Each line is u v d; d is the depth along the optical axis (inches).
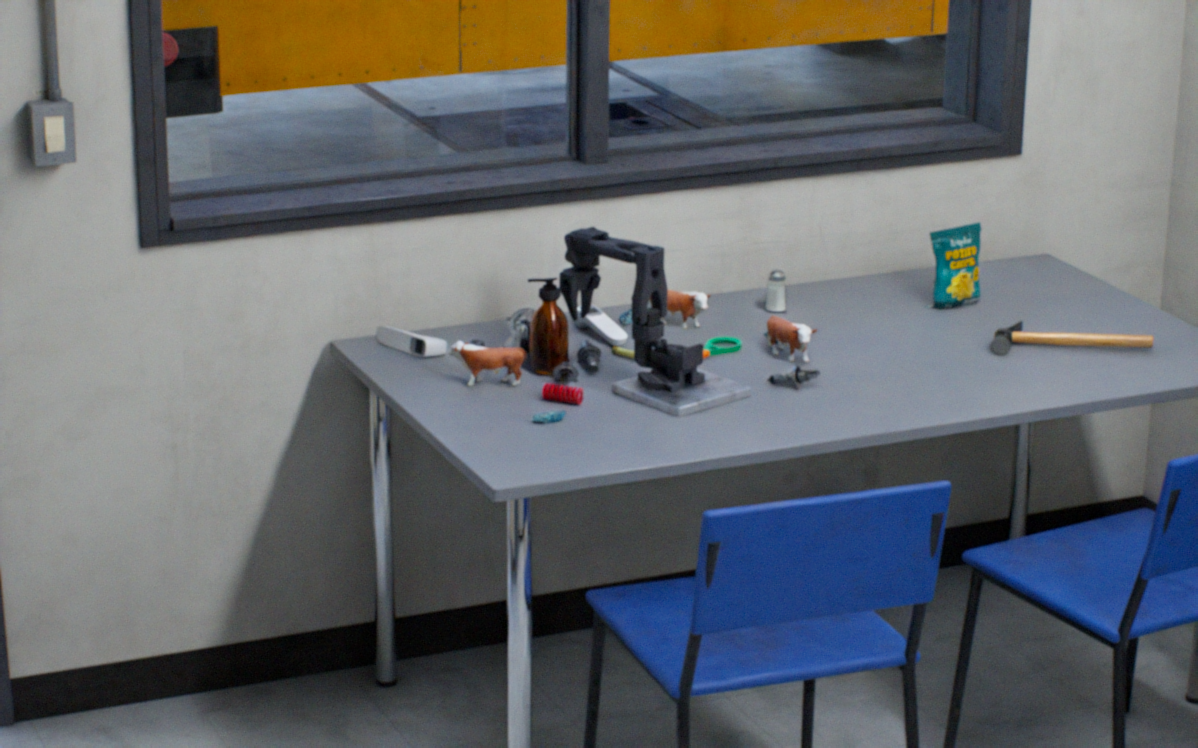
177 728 199.69
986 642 215.45
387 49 288.33
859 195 213.07
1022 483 224.09
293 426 200.70
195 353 195.54
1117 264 225.45
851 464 221.85
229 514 201.15
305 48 284.64
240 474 200.36
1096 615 179.48
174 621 202.45
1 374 190.19
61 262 189.06
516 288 204.01
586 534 214.13
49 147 183.51
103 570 198.66
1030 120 216.96
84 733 198.63
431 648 212.00
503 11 291.99
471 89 387.54
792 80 394.86
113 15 184.28
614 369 193.24
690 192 207.00
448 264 201.07
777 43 306.61
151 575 200.36
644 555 216.98
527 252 203.31
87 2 183.23
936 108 222.94
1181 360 196.46
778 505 162.63
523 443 179.32
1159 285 227.98
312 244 196.18
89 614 199.46
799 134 213.10
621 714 202.97
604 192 203.55
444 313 202.36
